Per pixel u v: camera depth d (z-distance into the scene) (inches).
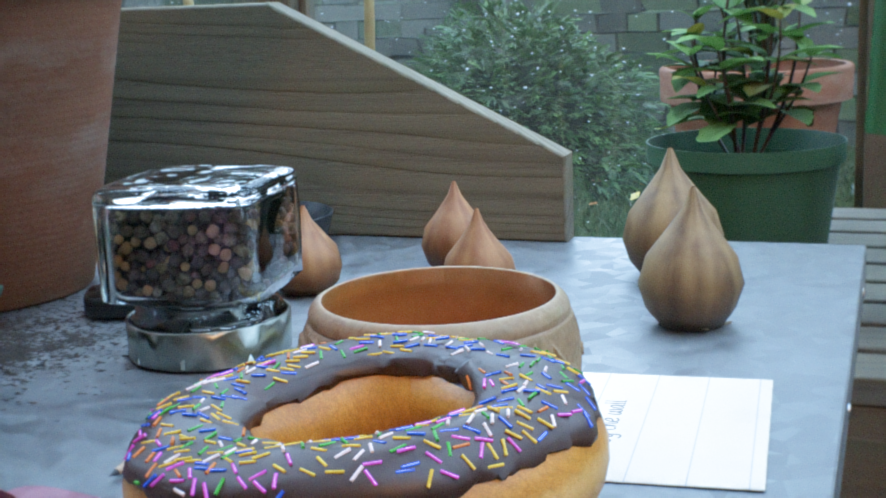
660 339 20.91
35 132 23.71
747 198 31.36
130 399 19.01
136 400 18.95
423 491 8.96
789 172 31.07
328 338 14.55
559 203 28.50
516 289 16.53
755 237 31.68
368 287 16.57
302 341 15.08
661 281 20.95
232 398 11.18
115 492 15.52
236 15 30.16
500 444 9.39
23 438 17.53
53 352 21.66
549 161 28.37
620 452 16.04
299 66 29.90
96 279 26.99
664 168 24.70
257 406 11.21
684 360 19.75
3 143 23.35
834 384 18.34
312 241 24.53
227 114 30.80
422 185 29.51
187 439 10.15
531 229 28.85
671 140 35.25
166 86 31.20
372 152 29.75
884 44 28.79
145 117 31.58
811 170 31.32
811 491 14.68
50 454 16.88
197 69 30.81
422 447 9.19
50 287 25.00
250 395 11.34
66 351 21.69
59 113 24.02
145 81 31.36
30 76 23.30
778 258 26.26
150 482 9.65
